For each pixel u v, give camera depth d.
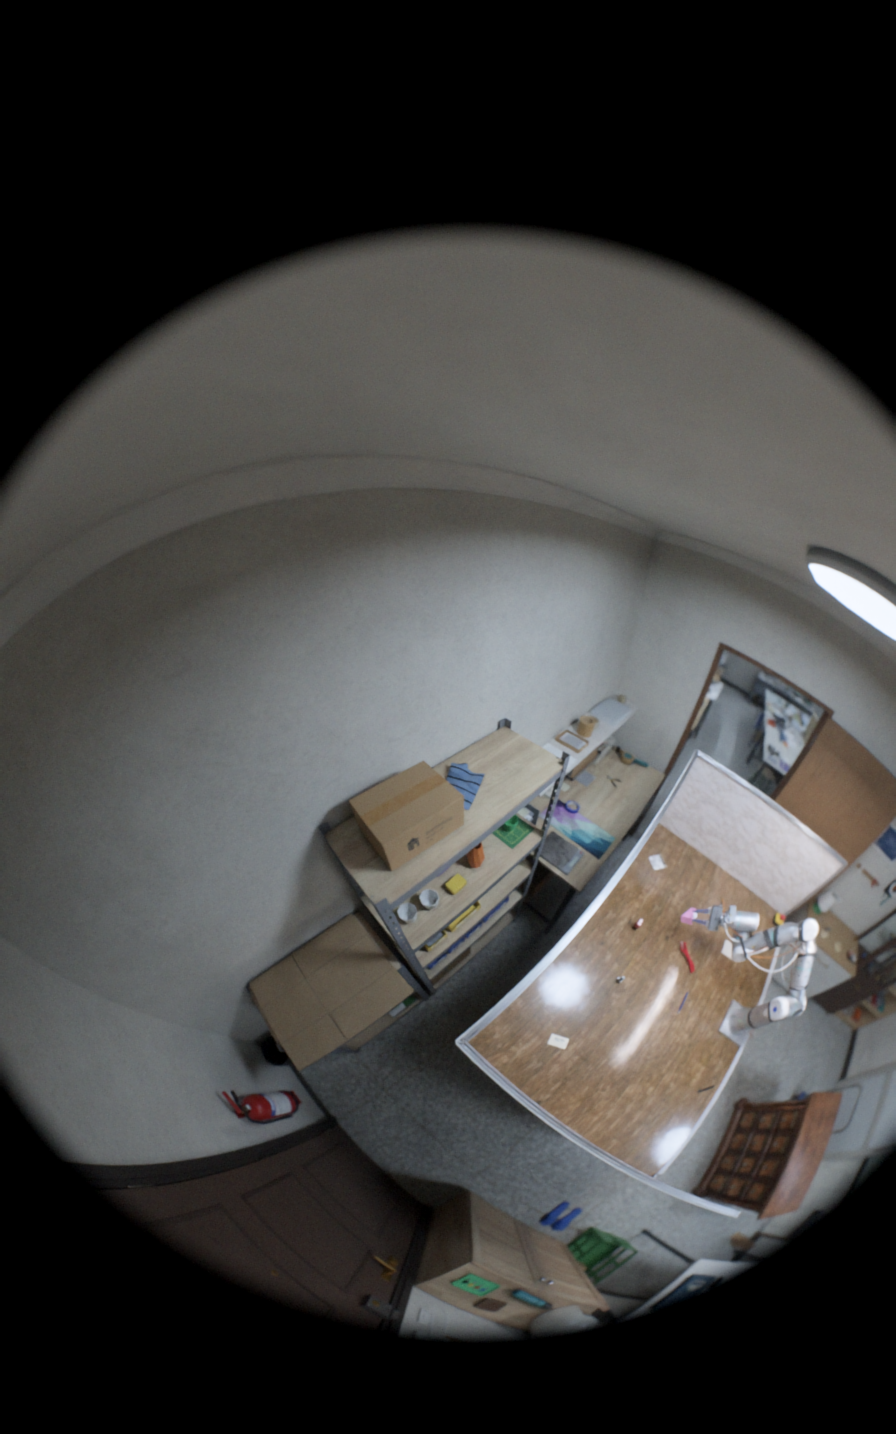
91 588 0.208
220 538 0.367
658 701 2.174
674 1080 0.883
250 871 0.835
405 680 0.927
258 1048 1.257
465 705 1.189
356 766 0.967
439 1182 0.922
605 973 1.361
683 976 1.287
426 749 1.165
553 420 0.245
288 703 0.694
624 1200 0.646
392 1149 1.100
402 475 0.511
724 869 1.748
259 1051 1.239
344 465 0.404
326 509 0.480
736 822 1.565
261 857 0.847
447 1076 1.551
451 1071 1.580
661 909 1.596
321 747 0.835
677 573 1.549
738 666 5.741
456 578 0.834
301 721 0.748
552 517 0.918
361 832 0.999
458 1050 1.695
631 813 2.083
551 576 1.110
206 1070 0.699
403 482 0.534
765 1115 0.664
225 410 0.093
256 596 0.498
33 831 0.228
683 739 2.145
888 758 0.818
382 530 0.599
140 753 0.447
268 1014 0.930
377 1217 0.470
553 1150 1.099
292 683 0.675
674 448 0.227
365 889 0.855
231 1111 0.602
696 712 1.961
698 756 1.624
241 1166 0.343
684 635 1.758
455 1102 1.409
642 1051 1.036
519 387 0.161
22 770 0.185
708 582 1.426
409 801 0.918
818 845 1.113
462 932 1.550
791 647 1.198
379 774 1.059
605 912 1.612
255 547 0.432
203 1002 0.861
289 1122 0.851
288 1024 0.918
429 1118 1.310
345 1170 0.751
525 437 0.335
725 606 1.427
